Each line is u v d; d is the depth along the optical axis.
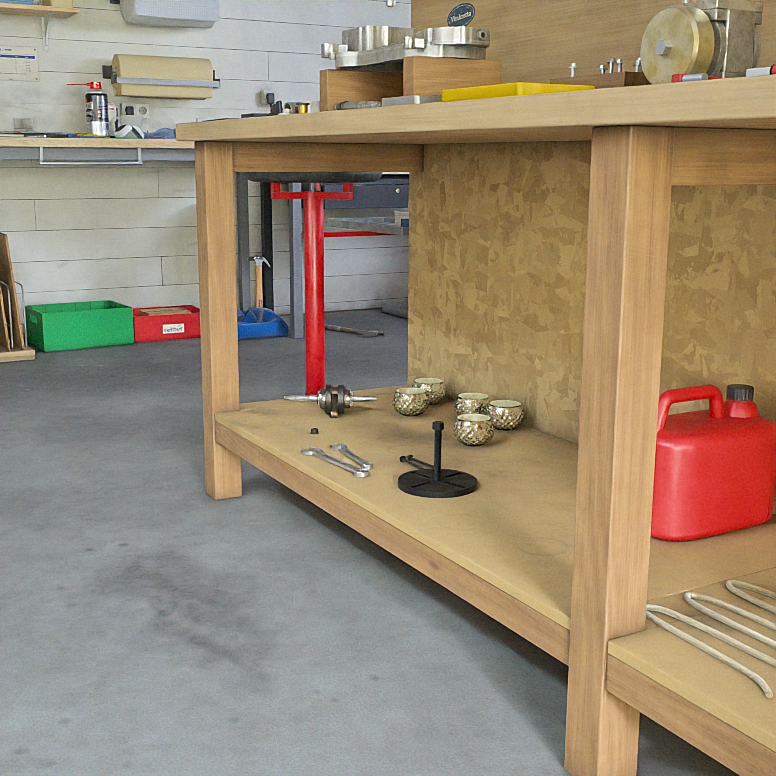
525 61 2.335
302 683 1.705
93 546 2.303
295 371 4.215
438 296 2.743
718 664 1.299
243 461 2.956
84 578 2.127
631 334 1.287
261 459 2.337
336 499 2.024
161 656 1.795
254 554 2.261
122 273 5.261
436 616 1.958
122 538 2.352
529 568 1.602
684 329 2.000
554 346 2.347
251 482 2.764
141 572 2.159
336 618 1.947
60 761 1.481
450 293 2.692
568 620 1.432
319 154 2.594
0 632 1.883
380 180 5.190
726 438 1.713
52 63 4.919
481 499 1.927
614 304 1.281
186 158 4.595
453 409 2.622
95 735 1.548
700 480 1.700
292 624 1.921
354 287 5.915
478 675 1.734
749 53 1.319
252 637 1.868
